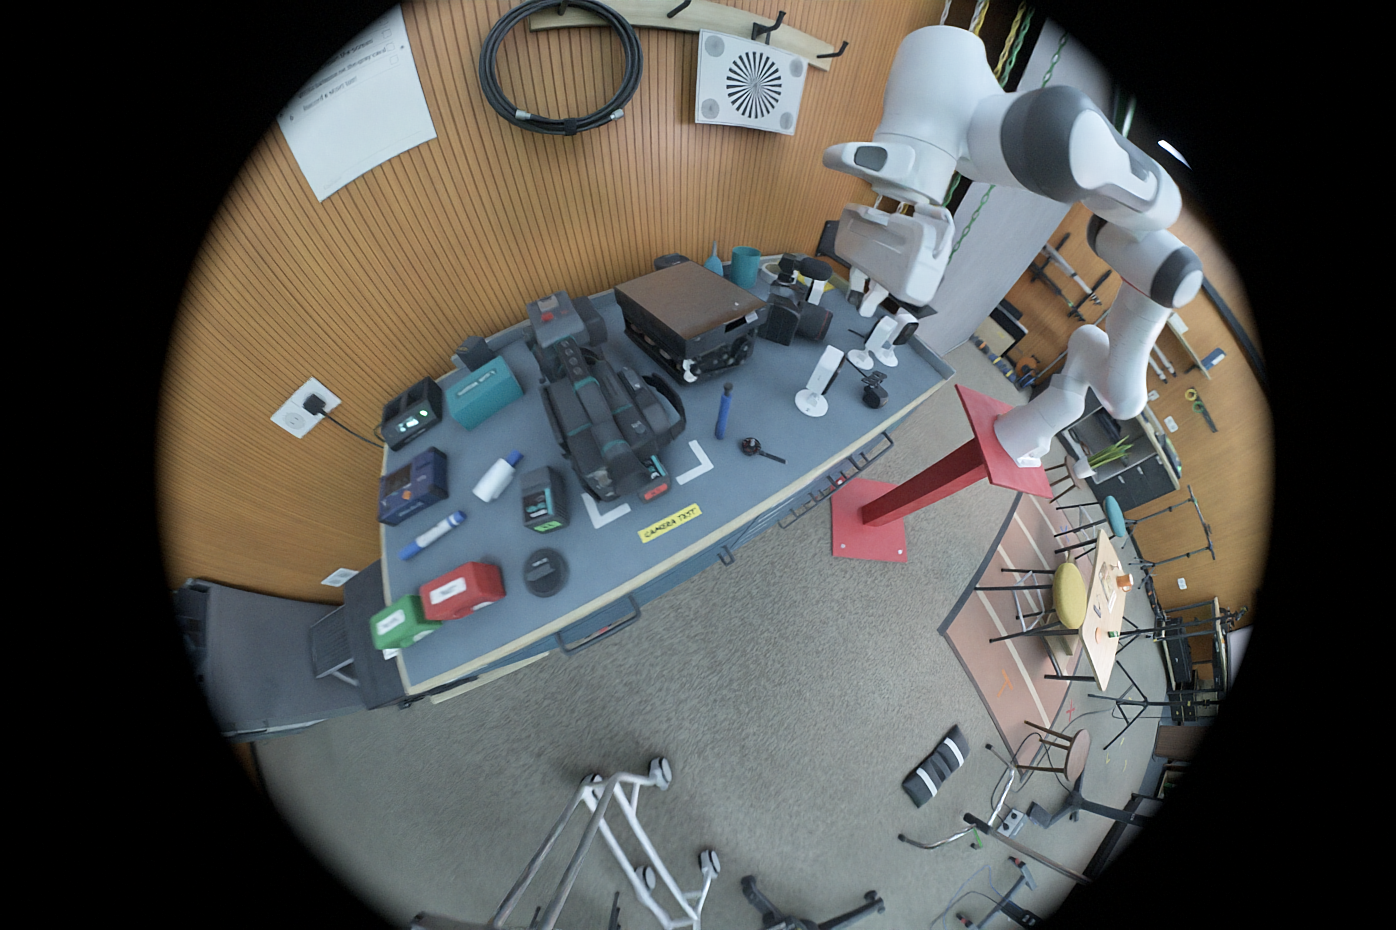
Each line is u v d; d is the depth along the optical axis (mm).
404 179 158
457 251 300
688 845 579
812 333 490
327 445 320
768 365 480
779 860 540
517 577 288
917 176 143
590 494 298
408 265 258
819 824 629
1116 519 849
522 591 281
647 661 959
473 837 413
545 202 327
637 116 269
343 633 438
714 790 720
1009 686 860
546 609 276
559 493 320
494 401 379
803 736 839
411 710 658
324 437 305
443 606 217
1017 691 838
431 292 319
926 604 1107
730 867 523
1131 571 1137
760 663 982
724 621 1055
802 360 496
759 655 997
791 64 222
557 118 218
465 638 243
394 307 287
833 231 694
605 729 811
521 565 295
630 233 462
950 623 1053
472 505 322
